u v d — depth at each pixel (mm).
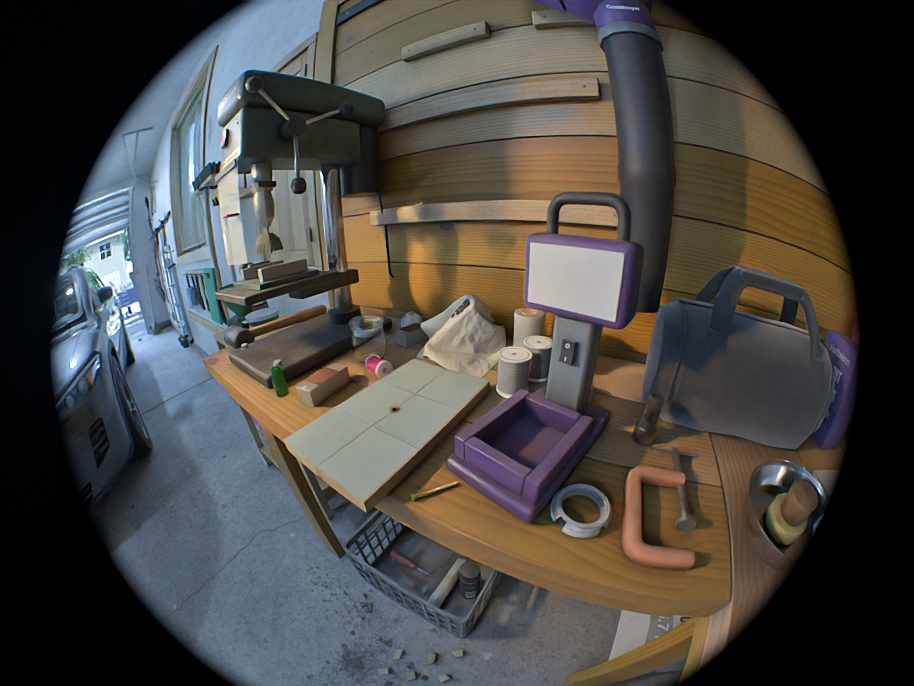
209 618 539
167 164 1891
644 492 247
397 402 391
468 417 389
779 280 217
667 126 262
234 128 331
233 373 506
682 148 337
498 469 252
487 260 612
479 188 557
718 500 211
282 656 516
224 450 1448
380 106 535
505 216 533
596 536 212
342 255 628
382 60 518
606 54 262
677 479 237
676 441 307
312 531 1049
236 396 472
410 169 615
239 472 1307
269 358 504
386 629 696
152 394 1947
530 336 480
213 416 1752
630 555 182
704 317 284
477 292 653
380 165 649
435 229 646
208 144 1165
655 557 168
